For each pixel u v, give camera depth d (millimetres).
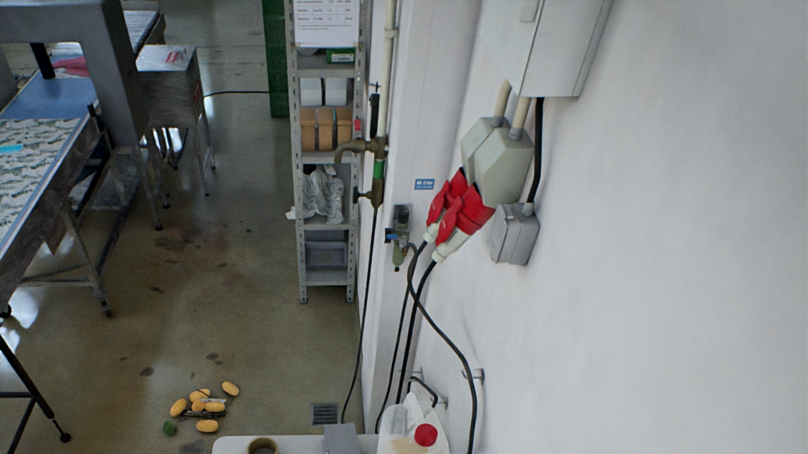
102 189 3380
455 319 1362
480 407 1156
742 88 430
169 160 4100
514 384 950
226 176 3939
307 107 2693
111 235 3062
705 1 470
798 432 384
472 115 1187
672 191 518
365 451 1422
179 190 3815
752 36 420
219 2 6738
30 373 2688
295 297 3054
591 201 672
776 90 398
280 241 3408
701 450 483
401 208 1483
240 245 3382
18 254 2129
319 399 2569
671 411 524
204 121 3734
